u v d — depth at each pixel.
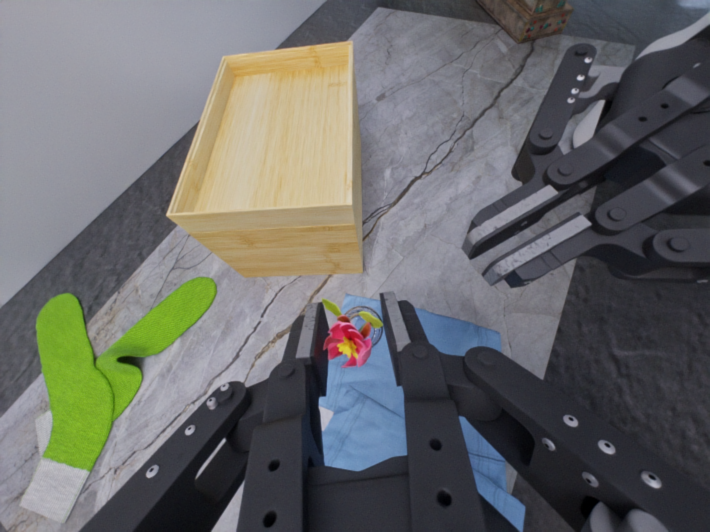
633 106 0.105
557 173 0.104
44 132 0.359
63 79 0.354
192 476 0.064
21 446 0.310
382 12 0.635
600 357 0.290
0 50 0.304
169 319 0.355
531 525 0.240
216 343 0.338
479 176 0.406
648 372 0.279
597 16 0.545
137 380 0.326
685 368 0.278
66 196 0.406
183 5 0.433
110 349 0.335
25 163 0.356
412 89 0.506
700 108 0.098
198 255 0.397
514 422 0.078
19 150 0.347
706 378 0.272
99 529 0.054
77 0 0.337
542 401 0.063
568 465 0.055
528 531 0.238
